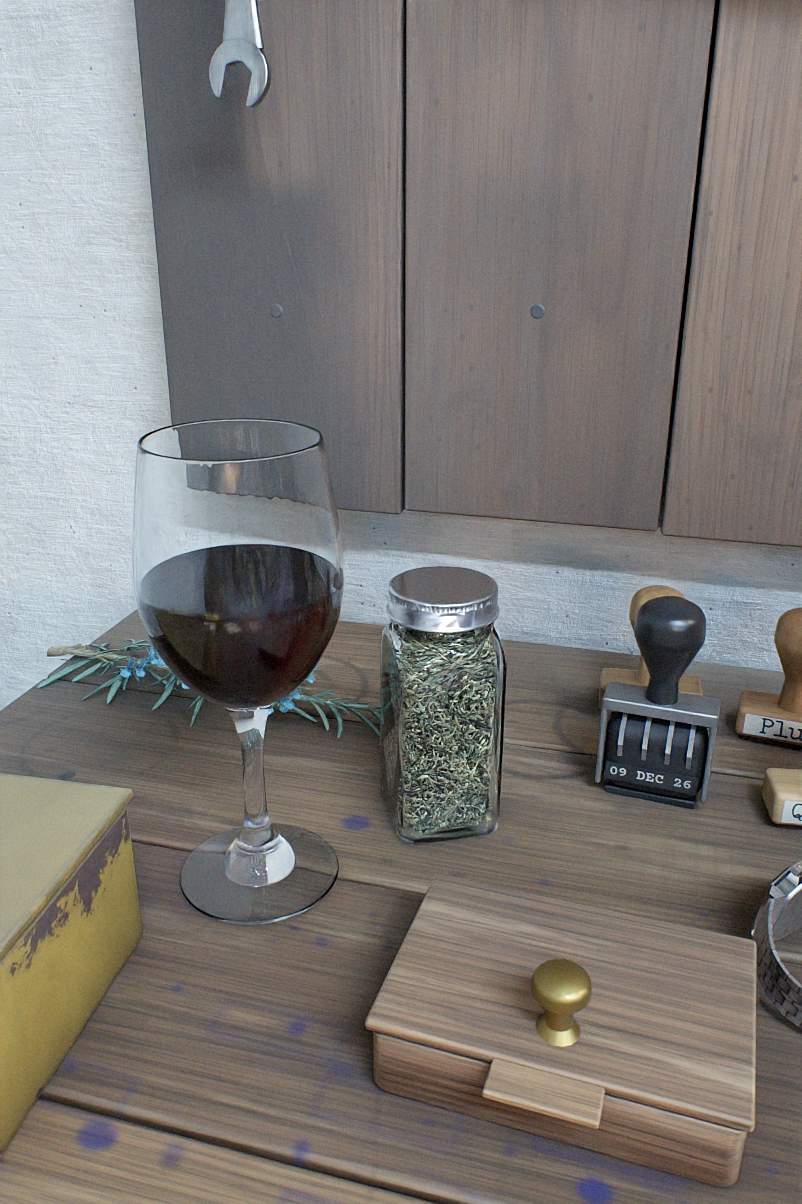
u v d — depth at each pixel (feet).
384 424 1.827
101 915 1.084
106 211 1.950
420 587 1.292
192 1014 1.090
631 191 1.569
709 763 1.403
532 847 1.367
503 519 1.966
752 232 1.545
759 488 1.688
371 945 1.190
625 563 1.931
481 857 1.347
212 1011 1.094
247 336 1.835
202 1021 1.081
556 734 1.652
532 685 1.815
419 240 1.686
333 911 1.246
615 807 1.456
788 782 1.405
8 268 2.055
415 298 1.725
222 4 1.630
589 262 1.626
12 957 0.915
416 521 2.019
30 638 2.411
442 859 1.343
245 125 1.693
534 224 1.627
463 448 1.803
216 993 1.118
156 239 1.813
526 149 1.588
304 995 1.116
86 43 1.839
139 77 1.835
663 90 1.505
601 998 0.985
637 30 1.485
